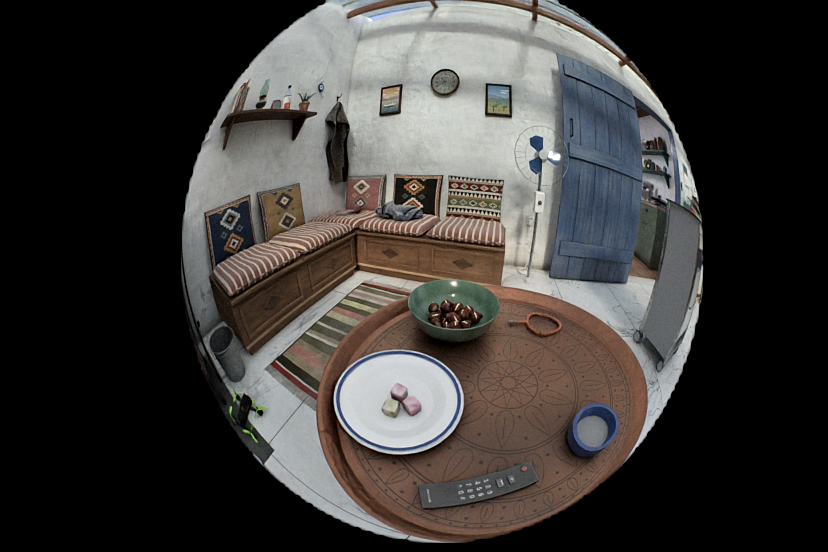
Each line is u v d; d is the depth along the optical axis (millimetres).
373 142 2131
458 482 199
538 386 380
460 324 521
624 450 145
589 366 405
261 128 1085
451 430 284
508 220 2032
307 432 549
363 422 287
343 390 335
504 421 314
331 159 2025
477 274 1596
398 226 1642
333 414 294
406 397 357
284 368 806
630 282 1799
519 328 561
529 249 2053
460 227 1591
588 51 1161
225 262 831
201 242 708
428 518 142
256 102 902
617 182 1499
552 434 270
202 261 730
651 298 879
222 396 400
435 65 1723
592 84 1228
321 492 308
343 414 288
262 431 429
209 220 742
